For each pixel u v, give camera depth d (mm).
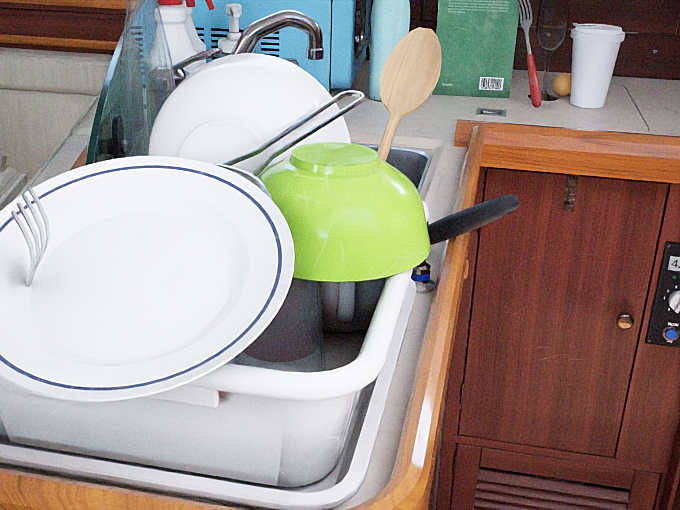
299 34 1489
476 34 1543
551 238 1340
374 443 531
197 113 681
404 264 572
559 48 1830
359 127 1349
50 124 2213
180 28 1109
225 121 668
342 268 552
